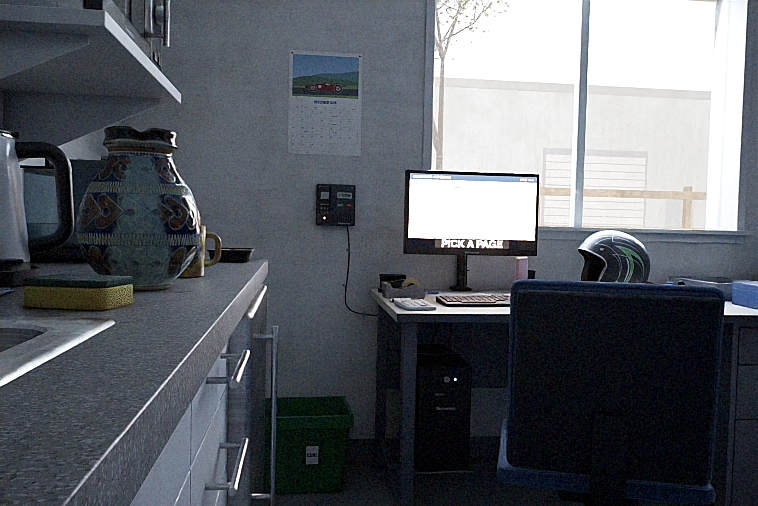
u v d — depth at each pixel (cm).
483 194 252.8
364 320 270.0
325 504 230.5
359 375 270.9
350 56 263.8
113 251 82.6
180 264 88.1
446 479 255.8
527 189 255.0
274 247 263.9
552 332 135.9
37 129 151.8
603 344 133.9
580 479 143.4
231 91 258.8
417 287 236.1
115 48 110.5
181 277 107.5
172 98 154.6
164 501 58.8
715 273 289.2
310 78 262.1
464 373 220.1
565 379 136.5
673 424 132.8
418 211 249.8
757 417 220.1
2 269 87.5
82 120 153.0
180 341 51.4
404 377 199.7
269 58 260.0
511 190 254.2
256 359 127.0
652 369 132.3
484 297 224.3
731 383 218.2
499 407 279.3
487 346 270.1
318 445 237.7
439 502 234.3
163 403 37.9
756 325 218.4
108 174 84.4
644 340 131.9
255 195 261.9
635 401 133.9
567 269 280.3
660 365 131.9
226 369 109.6
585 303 133.6
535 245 256.6
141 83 138.4
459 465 221.4
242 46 258.5
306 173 264.1
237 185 260.8
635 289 134.0
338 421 236.4
